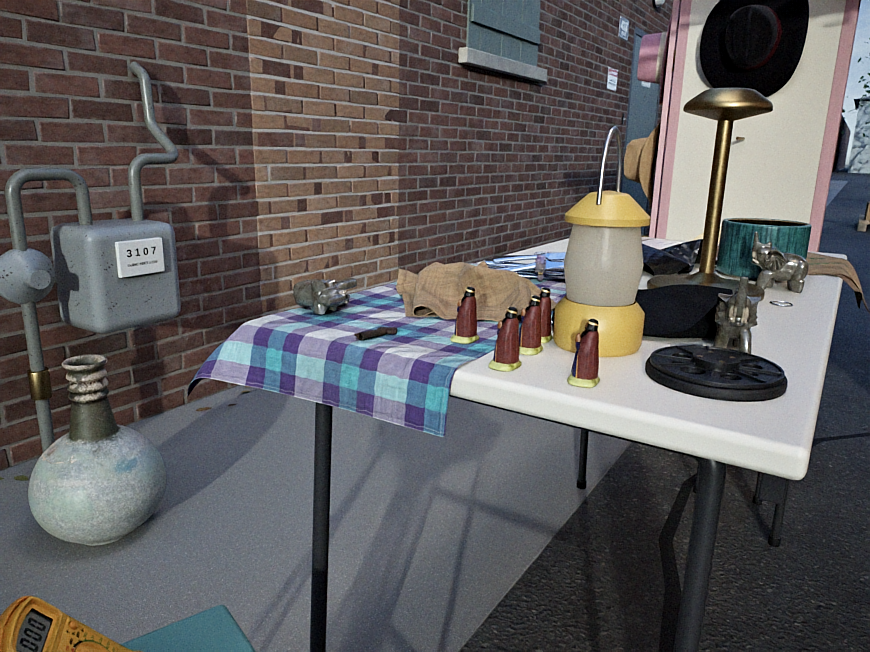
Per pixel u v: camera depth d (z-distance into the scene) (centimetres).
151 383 231.4
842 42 215.0
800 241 109.1
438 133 360.3
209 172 238.1
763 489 51.4
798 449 47.9
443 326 78.1
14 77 179.8
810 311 90.5
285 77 261.6
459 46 364.7
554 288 101.4
